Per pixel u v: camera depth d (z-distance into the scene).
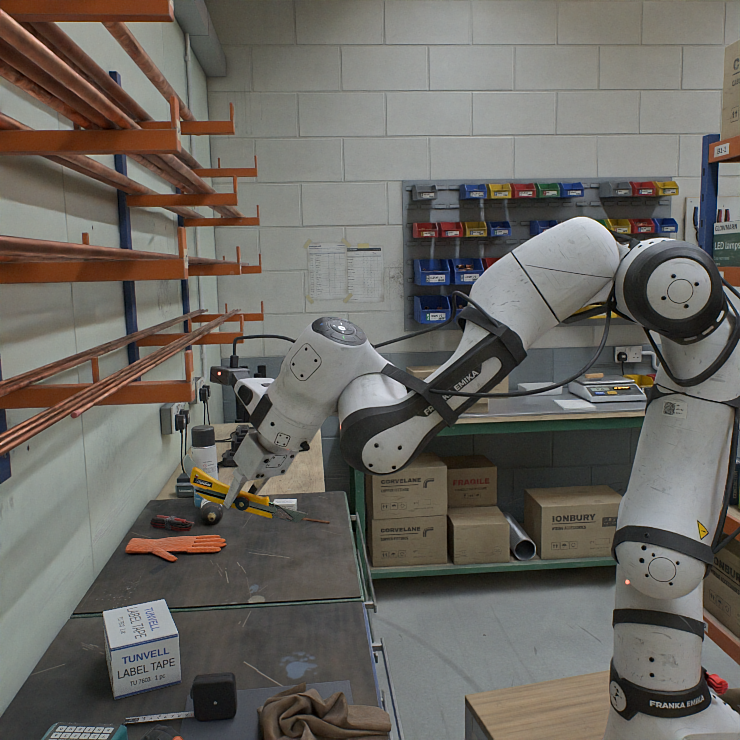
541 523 3.503
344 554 1.636
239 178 3.735
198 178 1.644
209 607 1.402
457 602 3.453
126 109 1.763
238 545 1.705
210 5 3.612
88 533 1.523
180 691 1.116
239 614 1.362
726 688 0.969
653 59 3.823
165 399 1.069
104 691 1.121
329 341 0.899
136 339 1.730
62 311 1.409
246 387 0.997
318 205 3.785
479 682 2.786
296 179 3.758
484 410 3.392
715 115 3.889
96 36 1.714
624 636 0.961
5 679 1.100
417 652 3.013
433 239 3.844
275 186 3.754
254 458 0.987
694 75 3.851
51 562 1.306
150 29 2.336
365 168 3.779
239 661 1.198
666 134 3.885
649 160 3.893
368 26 3.686
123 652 1.094
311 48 3.678
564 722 1.101
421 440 0.895
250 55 3.662
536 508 3.573
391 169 3.790
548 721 1.104
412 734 2.485
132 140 1.017
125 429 1.856
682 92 3.859
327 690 1.103
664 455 0.896
